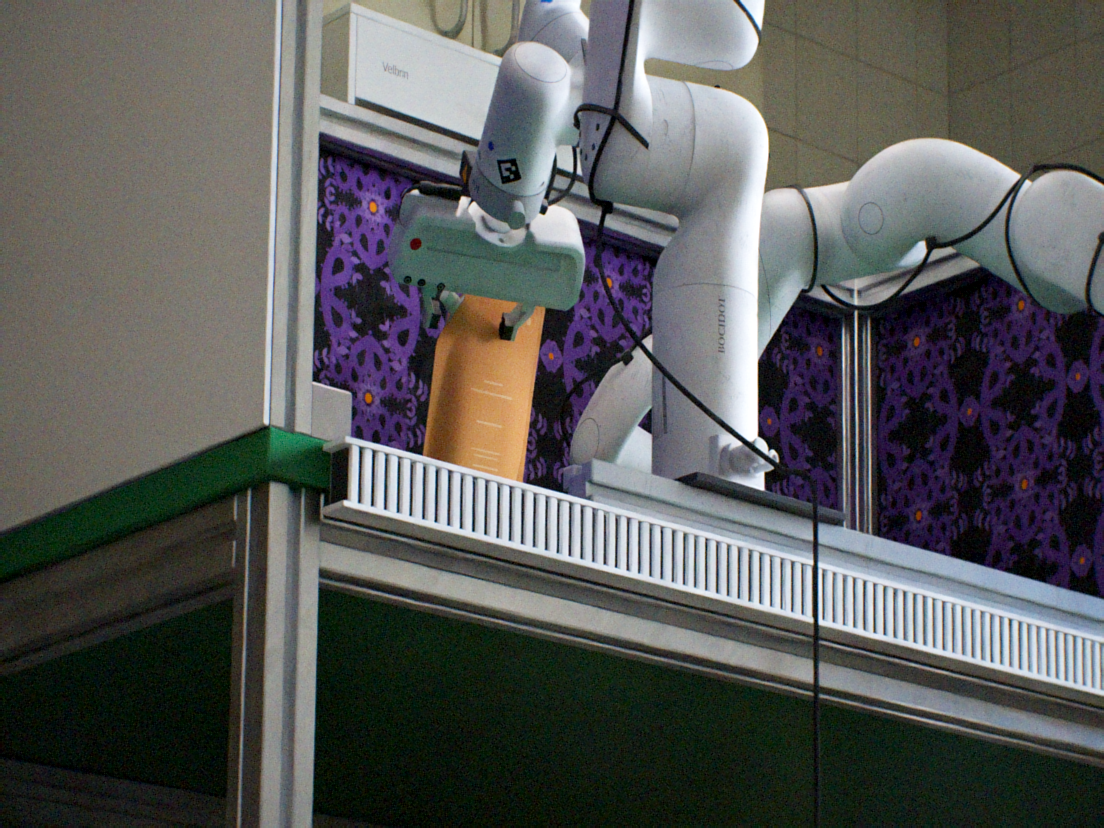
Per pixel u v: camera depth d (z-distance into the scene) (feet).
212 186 8.545
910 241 11.151
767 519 9.347
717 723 10.738
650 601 9.005
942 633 9.560
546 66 10.545
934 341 14.447
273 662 8.149
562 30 10.736
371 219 13.122
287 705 8.200
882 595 9.406
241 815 8.136
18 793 11.501
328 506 8.246
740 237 9.576
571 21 10.757
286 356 8.282
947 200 11.079
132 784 11.769
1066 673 9.883
